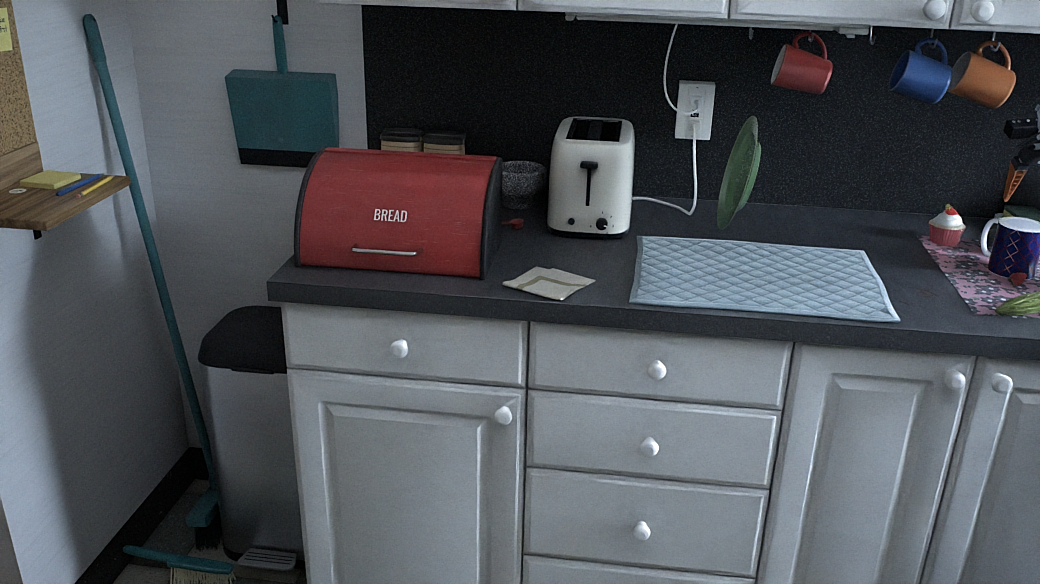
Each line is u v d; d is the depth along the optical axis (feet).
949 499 5.335
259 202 7.406
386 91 6.875
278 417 6.920
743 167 5.353
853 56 6.328
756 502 5.512
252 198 7.401
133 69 7.074
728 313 5.020
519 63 6.660
